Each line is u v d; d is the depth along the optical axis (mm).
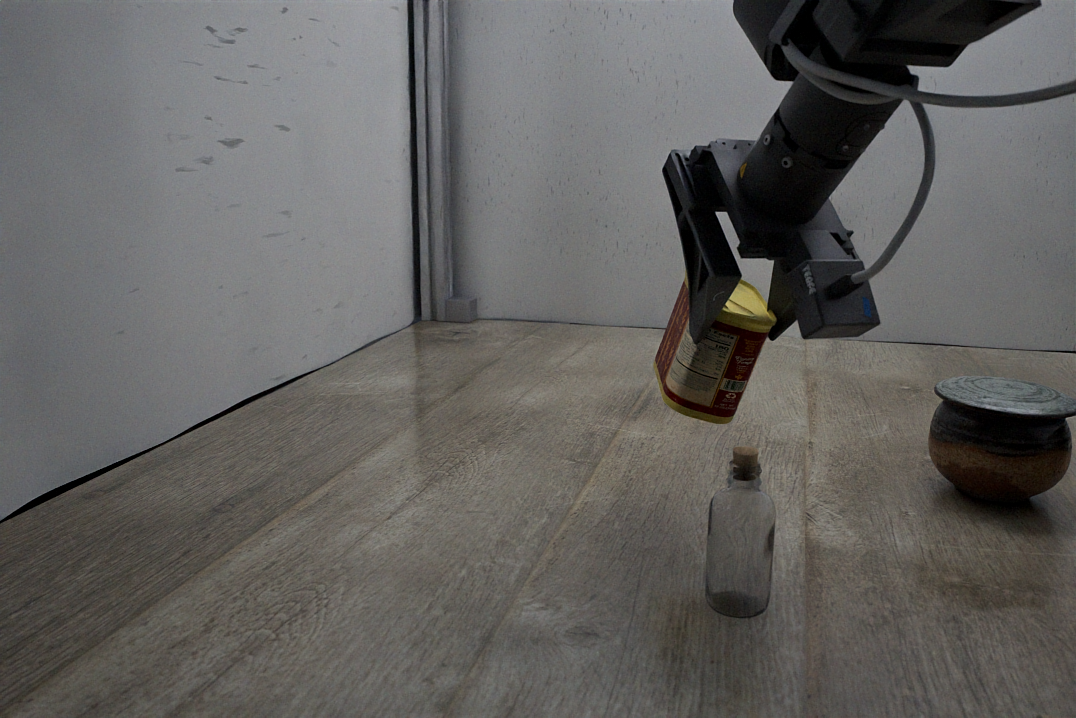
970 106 432
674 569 611
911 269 1268
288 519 689
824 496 735
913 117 1223
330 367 1143
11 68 676
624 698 470
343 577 598
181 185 872
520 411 962
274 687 478
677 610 558
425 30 1340
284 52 1027
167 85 842
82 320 760
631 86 1314
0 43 665
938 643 521
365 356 1200
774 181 549
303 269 1094
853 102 492
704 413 641
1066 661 502
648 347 1255
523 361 1176
